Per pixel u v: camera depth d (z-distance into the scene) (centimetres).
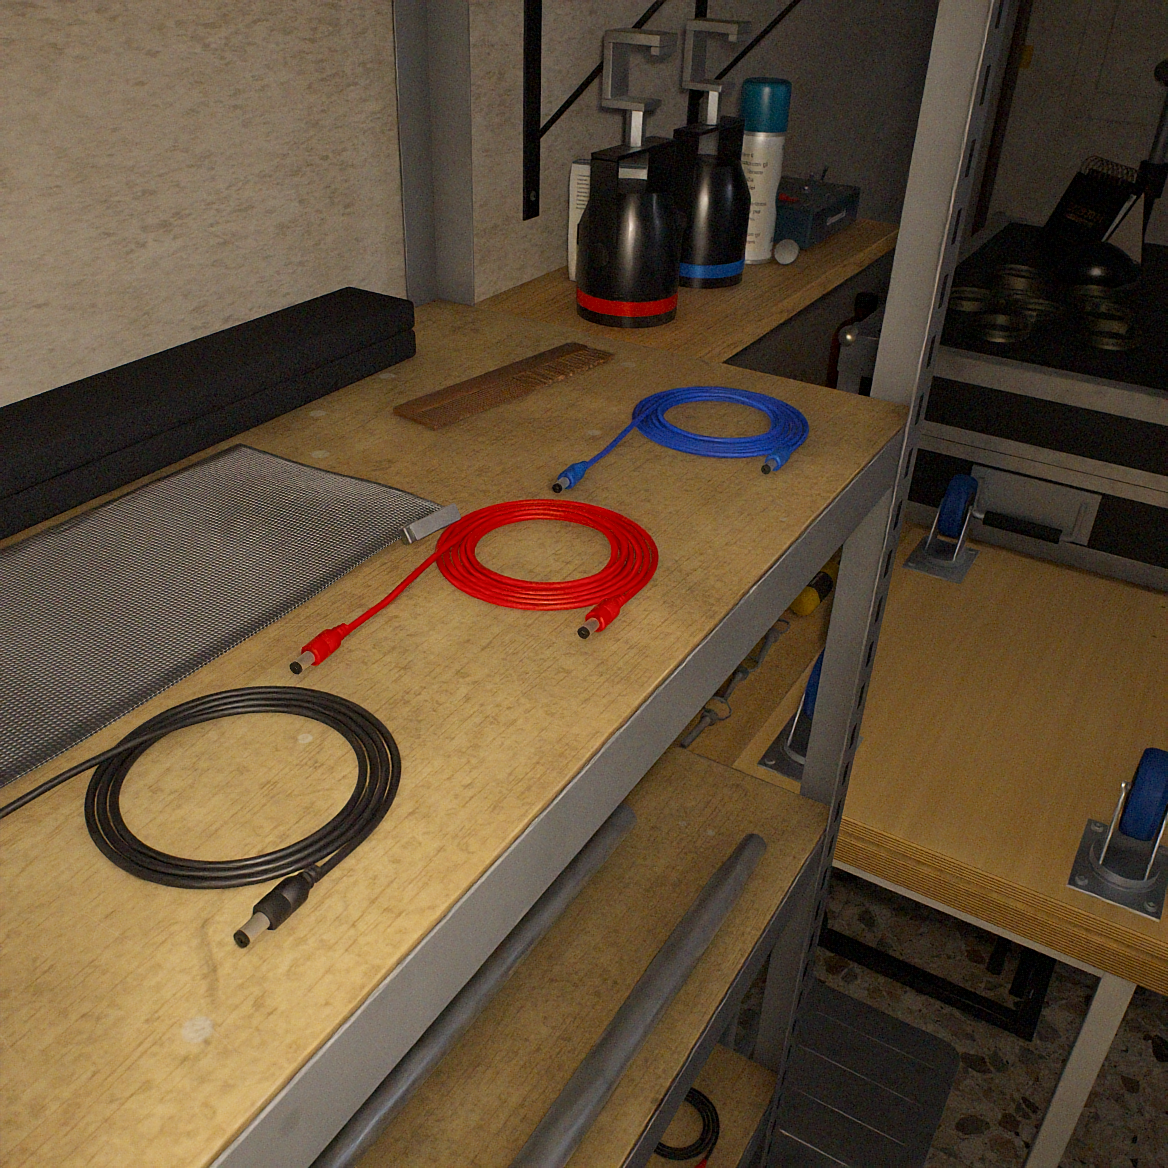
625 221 89.3
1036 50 241.2
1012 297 152.5
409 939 34.6
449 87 81.2
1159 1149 153.0
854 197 123.4
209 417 63.6
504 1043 71.8
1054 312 149.5
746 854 83.8
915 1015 170.4
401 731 43.2
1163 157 208.6
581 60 101.1
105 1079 30.2
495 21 89.1
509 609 50.9
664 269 91.8
